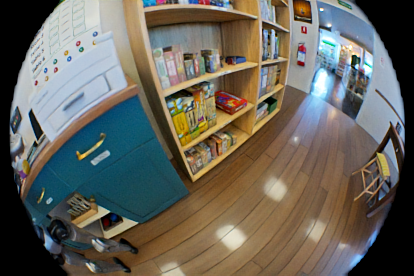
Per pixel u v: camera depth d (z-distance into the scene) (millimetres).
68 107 187
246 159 1124
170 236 672
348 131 1120
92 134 276
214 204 852
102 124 290
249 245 577
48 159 142
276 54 914
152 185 578
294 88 2261
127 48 514
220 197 890
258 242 580
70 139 218
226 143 1055
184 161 750
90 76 206
